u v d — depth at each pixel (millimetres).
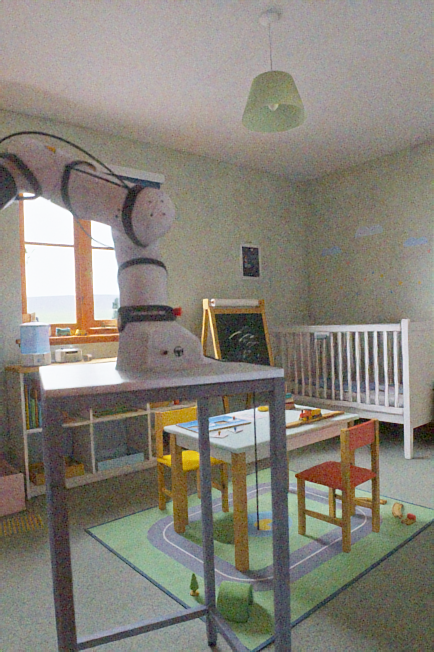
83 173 913
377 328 3160
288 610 904
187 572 1718
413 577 1609
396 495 2390
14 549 1935
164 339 972
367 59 2383
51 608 1507
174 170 3598
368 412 3282
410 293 3751
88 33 2081
